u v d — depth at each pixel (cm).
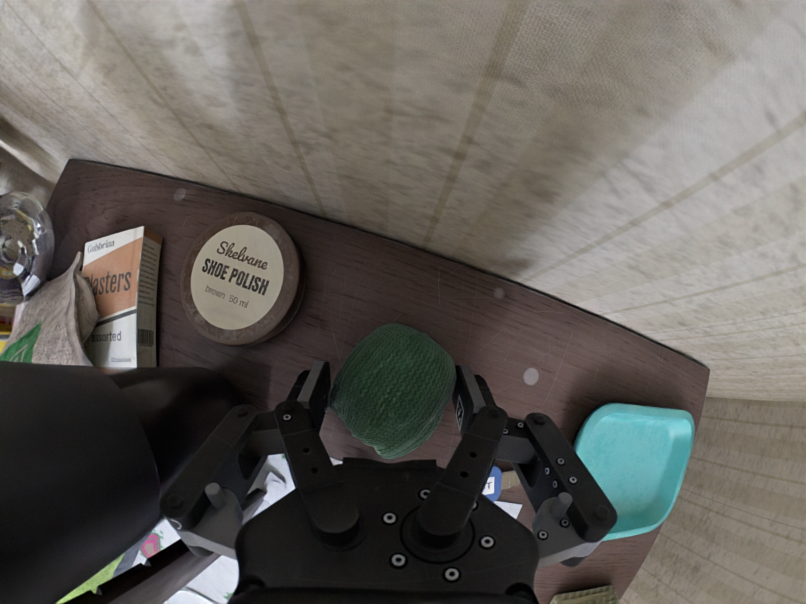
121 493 5.5
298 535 6.5
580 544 6.2
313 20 5.5
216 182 18.8
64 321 12.5
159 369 11.7
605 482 16.4
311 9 5.1
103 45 5.7
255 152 13.3
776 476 12.3
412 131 9.1
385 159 11.2
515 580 5.1
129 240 16.1
